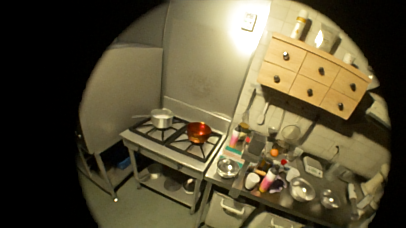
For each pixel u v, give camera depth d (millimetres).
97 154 874
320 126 1168
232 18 918
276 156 1090
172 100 1348
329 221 772
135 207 1271
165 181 1406
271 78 839
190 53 1117
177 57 1157
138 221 1180
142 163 1716
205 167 981
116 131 988
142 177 1252
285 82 831
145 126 1148
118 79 832
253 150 685
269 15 855
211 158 1073
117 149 1565
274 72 818
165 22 1016
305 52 719
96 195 1196
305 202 851
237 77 1134
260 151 678
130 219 1166
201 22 974
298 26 755
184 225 1294
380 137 1053
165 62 1206
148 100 1212
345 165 1287
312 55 717
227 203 996
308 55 723
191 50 1102
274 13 840
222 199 983
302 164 1204
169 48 1129
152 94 1231
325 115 1109
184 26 1010
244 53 1028
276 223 986
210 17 942
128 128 1102
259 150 676
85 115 685
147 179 1364
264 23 889
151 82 1154
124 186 1398
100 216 1061
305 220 959
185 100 1358
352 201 926
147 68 1041
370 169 1232
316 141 1246
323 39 766
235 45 1012
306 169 1121
